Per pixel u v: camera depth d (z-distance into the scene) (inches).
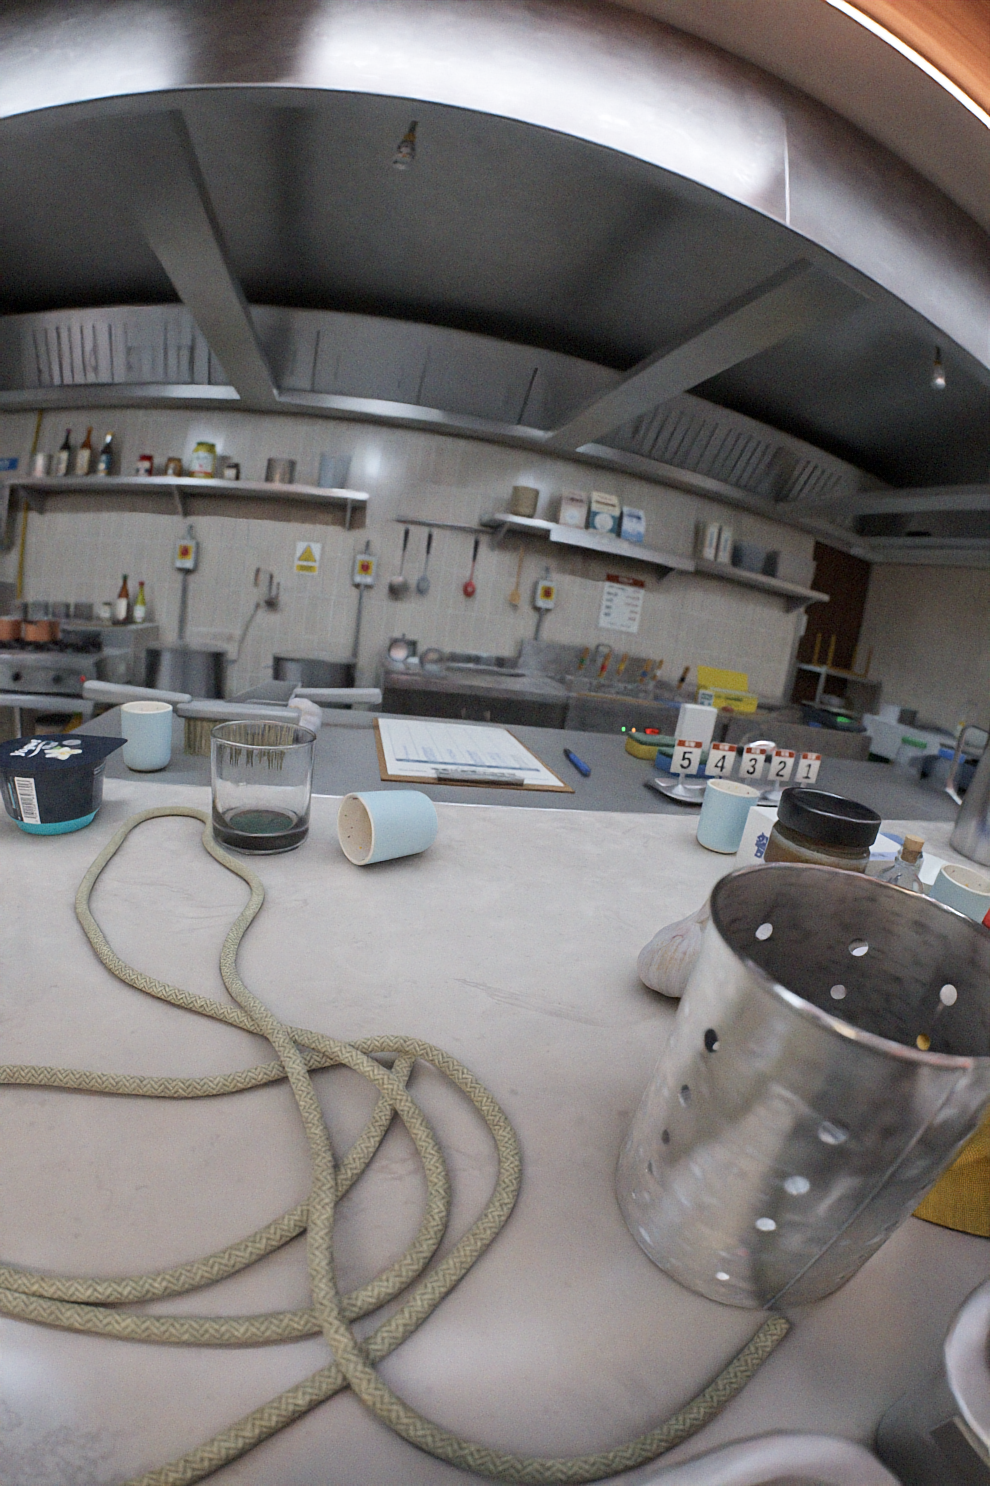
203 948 11.44
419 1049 9.07
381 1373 4.02
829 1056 4.34
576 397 96.38
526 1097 8.96
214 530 98.87
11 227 42.25
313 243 62.12
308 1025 9.88
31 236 46.18
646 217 50.07
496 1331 4.76
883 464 109.25
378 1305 4.81
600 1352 4.49
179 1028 8.96
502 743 34.16
